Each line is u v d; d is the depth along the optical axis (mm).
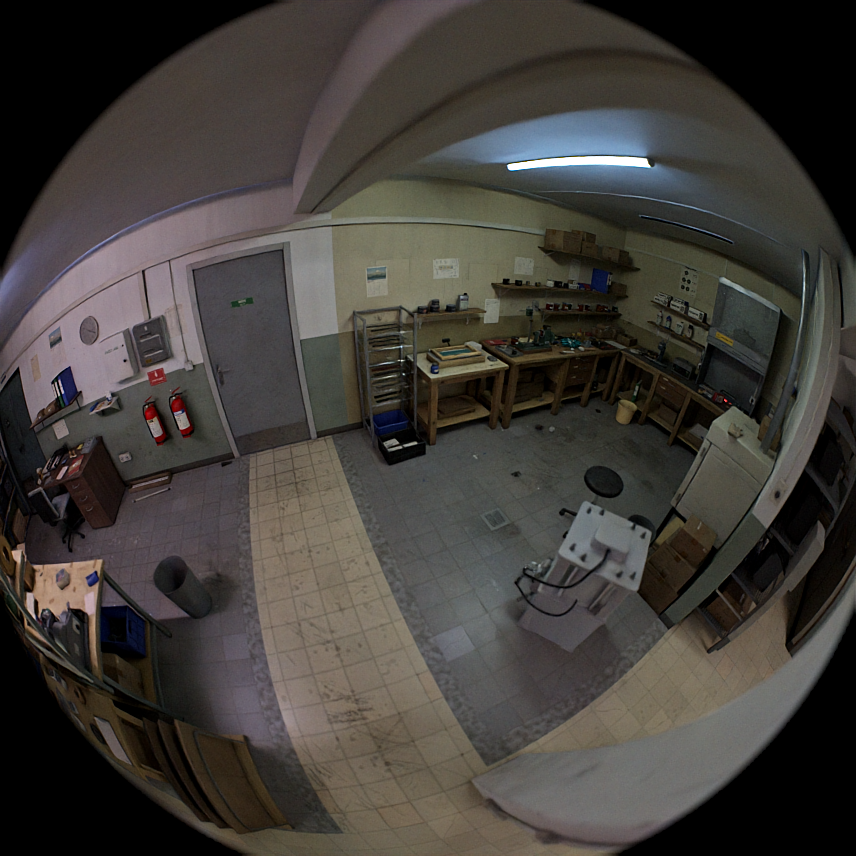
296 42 195
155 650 1141
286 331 2730
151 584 1732
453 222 2748
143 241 1574
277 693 1334
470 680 1521
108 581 993
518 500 2783
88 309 1514
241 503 2616
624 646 1578
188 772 342
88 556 1666
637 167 1056
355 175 923
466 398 3949
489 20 71
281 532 2398
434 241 2833
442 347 3553
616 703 1240
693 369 3127
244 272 2257
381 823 640
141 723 492
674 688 1180
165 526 2254
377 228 2548
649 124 503
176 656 1320
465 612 1919
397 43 147
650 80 87
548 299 3790
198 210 1723
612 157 1028
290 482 2890
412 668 1588
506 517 2618
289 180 1959
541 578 1702
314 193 1307
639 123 536
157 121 252
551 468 3145
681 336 3316
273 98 528
